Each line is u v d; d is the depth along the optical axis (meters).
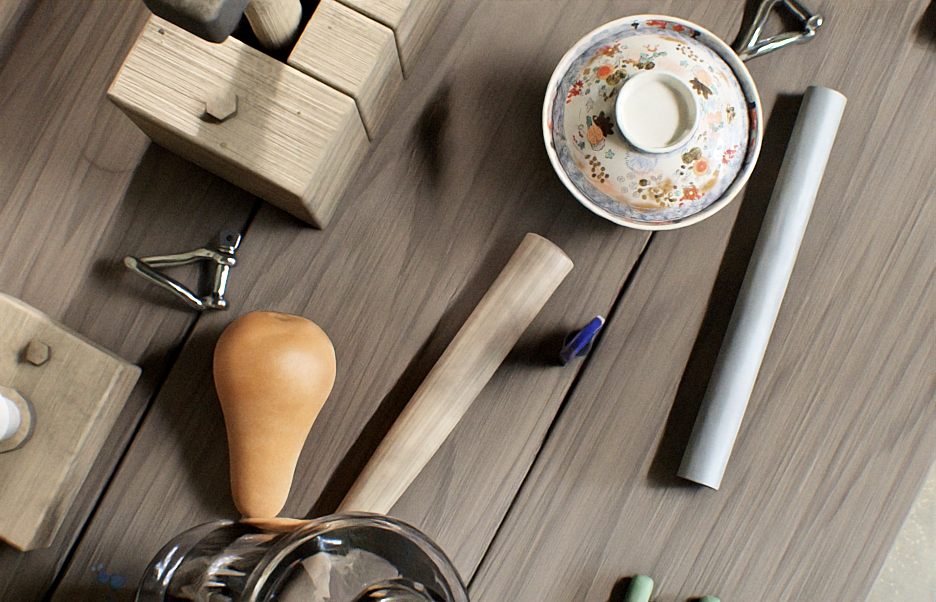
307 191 0.765
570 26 0.885
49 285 0.866
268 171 0.762
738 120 0.801
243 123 0.765
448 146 0.875
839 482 0.849
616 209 0.801
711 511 0.847
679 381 0.857
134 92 0.768
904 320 0.861
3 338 0.811
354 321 0.862
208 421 0.855
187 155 0.847
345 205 0.871
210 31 0.626
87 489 0.850
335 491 0.849
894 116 0.877
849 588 0.841
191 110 0.766
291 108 0.766
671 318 0.862
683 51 0.801
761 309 0.837
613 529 0.846
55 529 0.836
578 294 0.864
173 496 0.849
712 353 0.859
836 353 0.859
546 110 0.804
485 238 0.868
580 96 0.799
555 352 0.859
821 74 0.881
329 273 0.866
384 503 0.828
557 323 0.862
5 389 0.796
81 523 0.848
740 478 0.849
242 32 0.794
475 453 0.852
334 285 0.865
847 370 0.857
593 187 0.799
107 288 0.865
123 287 0.865
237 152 0.763
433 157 0.875
